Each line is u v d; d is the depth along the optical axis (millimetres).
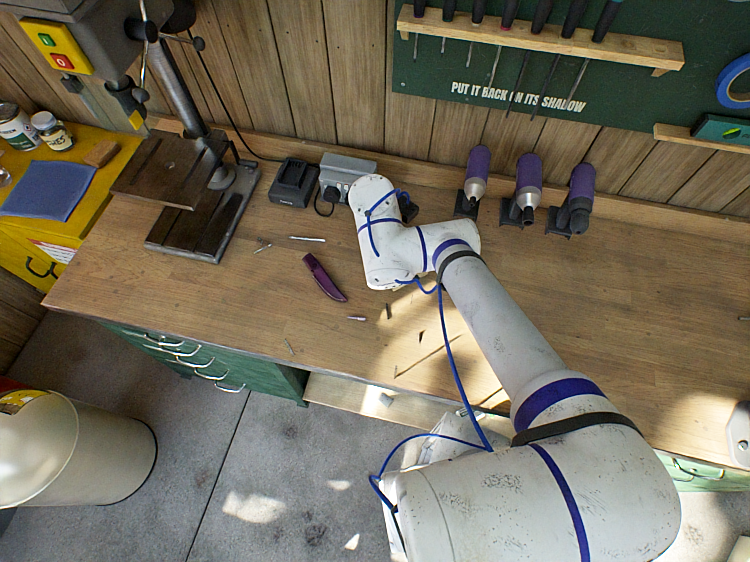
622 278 1251
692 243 1311
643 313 1198
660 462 406
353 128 1300
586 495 369
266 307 1198
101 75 811
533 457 403
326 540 1695
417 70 1054
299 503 1756
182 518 1728
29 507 1745
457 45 976
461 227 873
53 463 1275
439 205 1374
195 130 1183
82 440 1382
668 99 973
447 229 871
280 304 1202
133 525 1716
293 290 1224
